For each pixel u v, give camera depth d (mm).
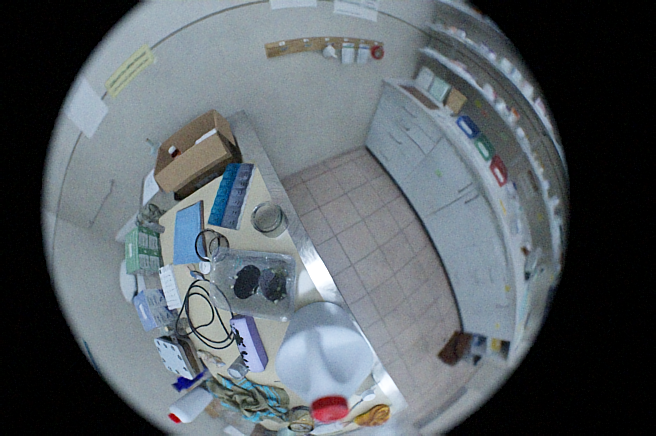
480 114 452
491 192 417
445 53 371
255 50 391
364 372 115
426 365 672
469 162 514
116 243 634
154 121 388
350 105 953
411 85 765
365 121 1197
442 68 507
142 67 149
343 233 1295
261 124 798
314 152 1303
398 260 1177
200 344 279
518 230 249
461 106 535
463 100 487
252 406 156
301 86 675
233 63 403
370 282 1132
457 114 659
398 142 1056
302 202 1411
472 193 577
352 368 116
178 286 350
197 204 430
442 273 1073
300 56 499
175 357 186
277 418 144
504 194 406
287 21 299
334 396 72
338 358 139
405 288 1078
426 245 1198
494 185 432
